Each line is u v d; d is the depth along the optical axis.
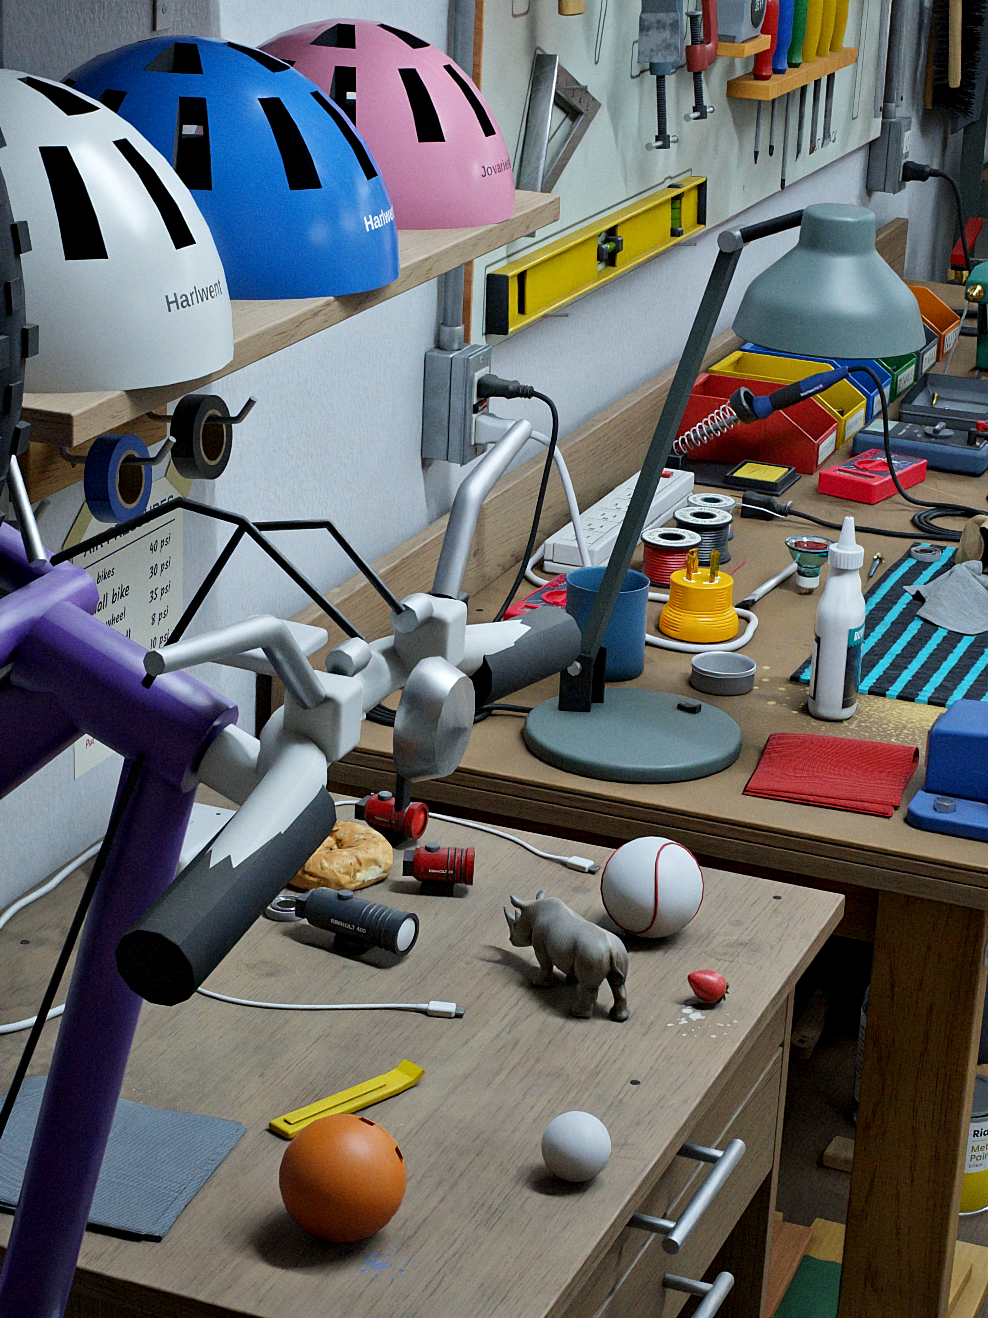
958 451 3.227
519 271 2.716
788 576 2.850
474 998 1.953
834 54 3.560
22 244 1.122
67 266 1.472
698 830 2.285
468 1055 1.875
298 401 2.391
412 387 2.619
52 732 1.158
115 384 1.489
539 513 2.637
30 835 2.081
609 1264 1.809
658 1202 1.897
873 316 2.156
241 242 1.690
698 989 1.948
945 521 3.063
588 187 2.920
